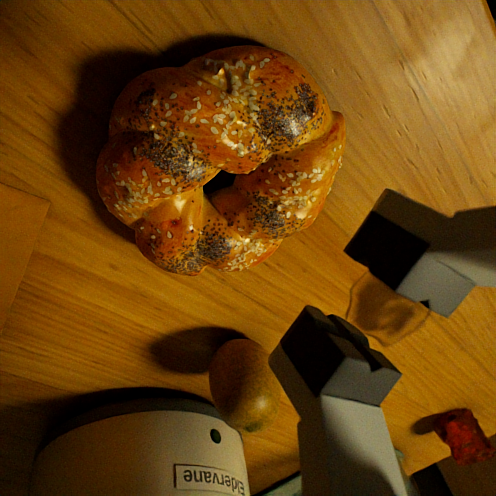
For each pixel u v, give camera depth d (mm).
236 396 200
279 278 211
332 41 139
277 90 126
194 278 199
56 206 160
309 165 138
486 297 258
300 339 77
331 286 223
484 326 281
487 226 55
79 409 254
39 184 153
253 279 208
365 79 150
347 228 197
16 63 126
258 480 389
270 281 211
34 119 137
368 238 72
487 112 169
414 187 188
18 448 271
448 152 179
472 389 345
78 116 139
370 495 64
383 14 136
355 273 219
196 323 222
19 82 129
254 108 125
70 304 195
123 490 205
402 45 144
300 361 75
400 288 64
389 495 66
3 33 120
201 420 248
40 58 126
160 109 119
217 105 120
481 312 268
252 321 230
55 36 123
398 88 155
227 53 125
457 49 149
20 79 129
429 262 64
